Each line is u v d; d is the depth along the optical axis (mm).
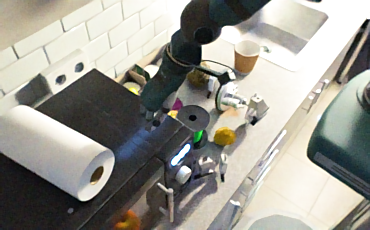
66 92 833
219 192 950
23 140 612
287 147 2140
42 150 597
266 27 1774
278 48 1657
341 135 623
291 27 1723
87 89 841
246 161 1019
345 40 1429
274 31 1751
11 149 624
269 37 1716
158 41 1336
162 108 623
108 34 1079
